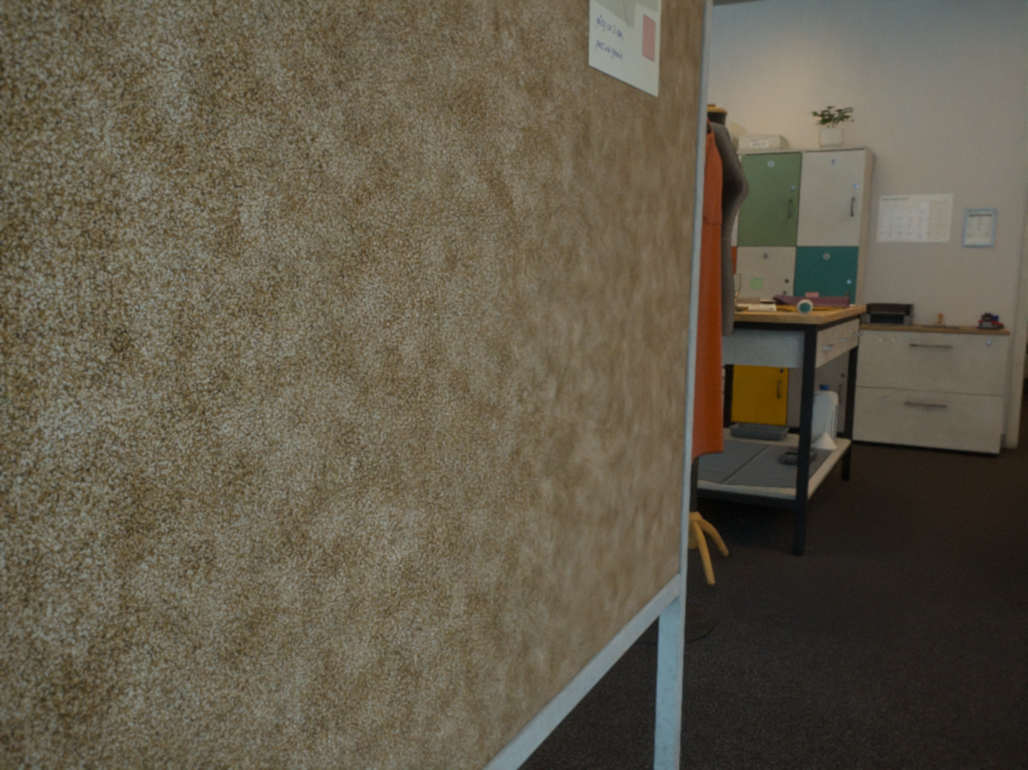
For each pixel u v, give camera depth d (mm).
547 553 849
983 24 5547
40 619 379
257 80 468
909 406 5515
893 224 5869
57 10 367
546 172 787
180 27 422
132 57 400
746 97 6197
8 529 364
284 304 498
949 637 2659
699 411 2591
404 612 631
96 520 400
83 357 388
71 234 379
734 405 5986
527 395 785
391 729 628
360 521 576
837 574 3191
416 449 630
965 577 3197
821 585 3073
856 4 5842
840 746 2027
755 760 1959
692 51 1146
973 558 3418
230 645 480
